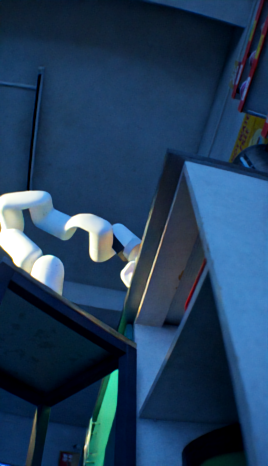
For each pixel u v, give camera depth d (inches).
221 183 27.80
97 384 194.67
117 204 130.26
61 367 35.38
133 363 31.55
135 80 105.75
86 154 119.62
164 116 112.12
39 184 125.88
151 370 35.38
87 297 145.97
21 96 108.17
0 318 31.44
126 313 40.39
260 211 25.25
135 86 106.81
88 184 125.87
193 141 116.67
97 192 127.61
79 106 110.40
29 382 37.29
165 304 38.51
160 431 29.77
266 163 44.93
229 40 97.96
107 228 44.23
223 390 27.86
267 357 13.82
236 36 92.67
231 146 85.00
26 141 116.83
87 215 45.83
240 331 14.81
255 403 11.82
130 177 124.29
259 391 12.31
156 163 121.28
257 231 22.61
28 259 43.19
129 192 127.53
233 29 96.00
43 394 38.63
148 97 108.73
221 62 101.89
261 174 30.86
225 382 27.17
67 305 30.24
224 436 20.77
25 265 43.51
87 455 44.27
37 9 93.03
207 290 21.48
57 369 35.61
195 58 101.52
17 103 109.43
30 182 124.12
